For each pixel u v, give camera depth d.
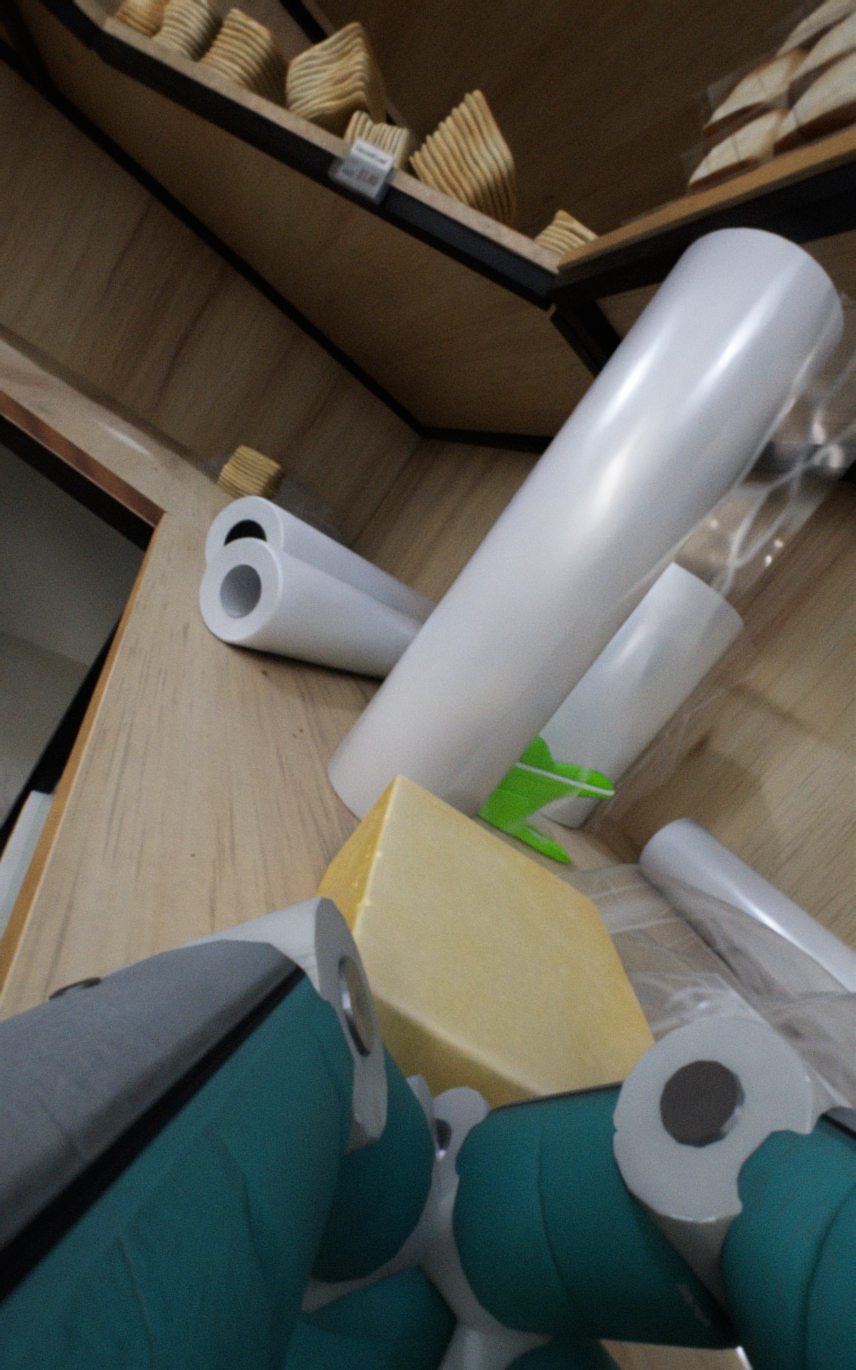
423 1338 0.053
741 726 0.551
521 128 1.096
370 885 0.116
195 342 1.347
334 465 1.597
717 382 0.196
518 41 0.940
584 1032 0.119
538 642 0.218
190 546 0.487
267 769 0.227
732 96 0.497
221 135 0.800
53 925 0.114
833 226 0.335
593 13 0.826
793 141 0.411
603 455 0.207
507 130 1.123
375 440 1.608
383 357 1.264
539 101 1.017
